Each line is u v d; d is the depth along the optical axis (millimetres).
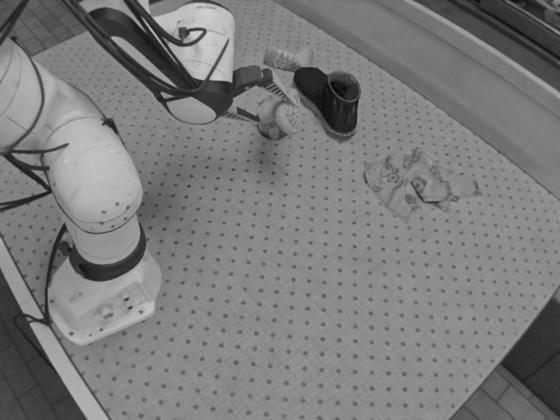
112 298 811
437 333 884
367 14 1421
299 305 904
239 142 1142
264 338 861
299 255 969
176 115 683
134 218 760
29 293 877
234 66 1316
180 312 880
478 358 856
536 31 1086
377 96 1277
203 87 632
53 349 816
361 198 1065
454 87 1325
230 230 994
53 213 990
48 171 592
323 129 1185
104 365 806
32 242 943
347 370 834
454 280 955
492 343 875
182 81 615
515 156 1281
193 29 635
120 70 1286
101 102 1204
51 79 531
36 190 1023
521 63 1093
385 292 931
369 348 861
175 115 685
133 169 605
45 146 599
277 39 1407
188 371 814
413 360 850
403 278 951
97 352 819
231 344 850
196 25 659
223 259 953
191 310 884
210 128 1164
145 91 1236
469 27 1166
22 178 1041
